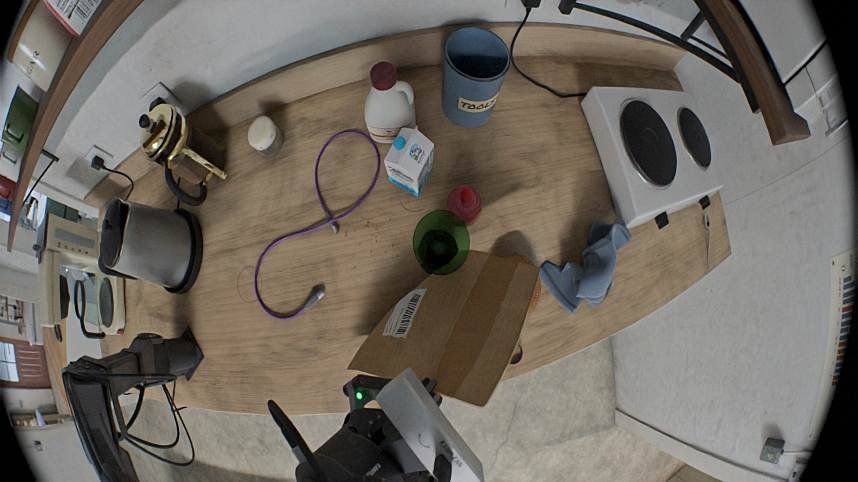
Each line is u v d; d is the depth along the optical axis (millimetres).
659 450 1078
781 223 250
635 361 1044
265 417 1237
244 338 464
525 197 501
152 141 314
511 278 376
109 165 440
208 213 514
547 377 1254
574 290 453
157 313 472
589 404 1207
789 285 207
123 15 75
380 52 494
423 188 509
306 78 504
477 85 405
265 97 511
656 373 873
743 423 292
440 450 148
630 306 455
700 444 490
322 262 489
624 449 1121
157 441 1147
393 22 449
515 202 500
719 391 466
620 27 474
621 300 458
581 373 1246
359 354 407
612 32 481
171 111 340
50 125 72
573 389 1231
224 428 1213
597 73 557
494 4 436
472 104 453
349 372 452
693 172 427
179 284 455
